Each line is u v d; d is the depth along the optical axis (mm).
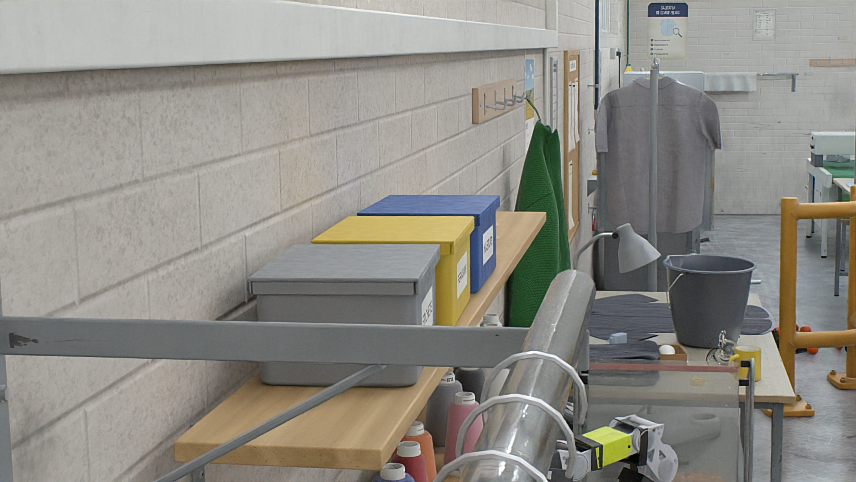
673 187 6511
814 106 13902
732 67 13986
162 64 1008
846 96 13832
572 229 6064
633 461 2336
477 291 1685
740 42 13934
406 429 1143
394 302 1211
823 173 11187
